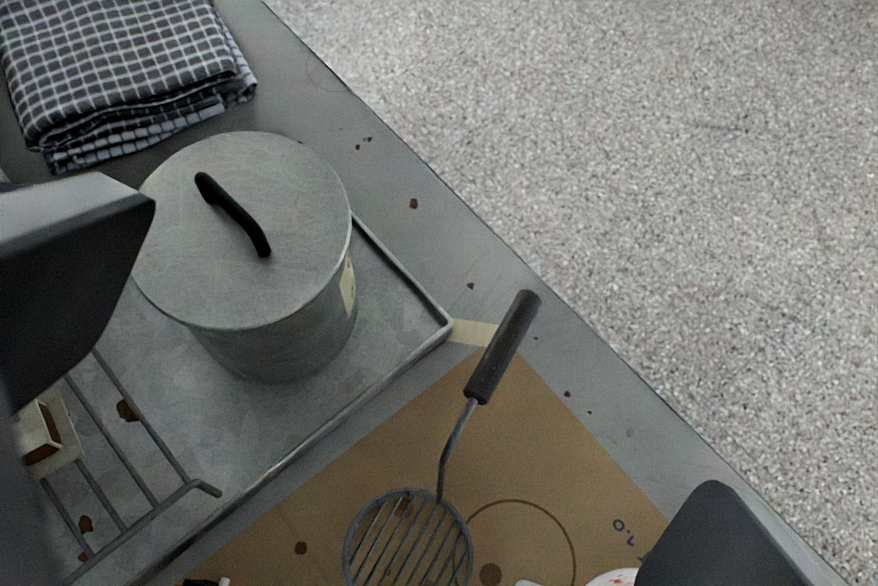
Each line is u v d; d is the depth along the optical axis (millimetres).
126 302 541
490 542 480
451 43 1800
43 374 74
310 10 1837
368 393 502
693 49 1801
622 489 495
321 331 469
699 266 1567
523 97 1738
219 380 518
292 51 641
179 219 423
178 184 432
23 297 59
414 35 1809
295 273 410
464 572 473
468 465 500
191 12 578
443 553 477
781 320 1520
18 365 66
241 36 647
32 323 64
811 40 1817
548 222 1605
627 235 1594
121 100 540
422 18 1831
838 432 1428
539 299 365
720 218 1614
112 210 72
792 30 1829
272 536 480
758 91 1753
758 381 1467
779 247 1587
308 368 506
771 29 1829
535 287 554
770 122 1717
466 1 1855
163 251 415
